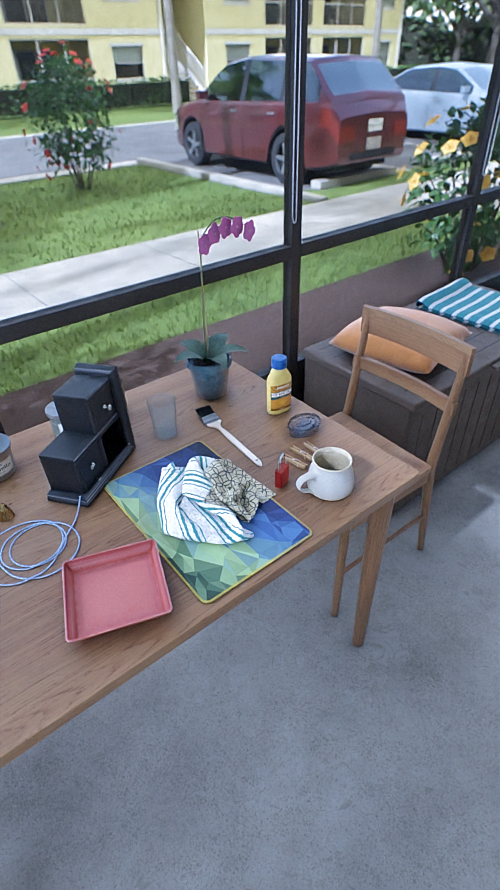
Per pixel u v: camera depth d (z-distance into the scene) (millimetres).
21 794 1332
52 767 1382
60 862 1217
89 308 1528
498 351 2031
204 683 1557
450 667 1577
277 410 1399
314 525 1074
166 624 895
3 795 1332
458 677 1551
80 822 1280
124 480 1201
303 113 1680
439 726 1440
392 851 1217
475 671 1564
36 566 1006
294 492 1157
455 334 1963
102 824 1275
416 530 2032
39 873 1201
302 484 1177
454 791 1312
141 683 1562
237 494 1102
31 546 1048
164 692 1538
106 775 1363
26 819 1288
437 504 2145
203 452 1278
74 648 863
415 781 1333
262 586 978
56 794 1330
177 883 1180
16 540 1062
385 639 1658
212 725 1458
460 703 1489
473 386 2010
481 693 1510
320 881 1176
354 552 1950
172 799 1315
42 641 875
